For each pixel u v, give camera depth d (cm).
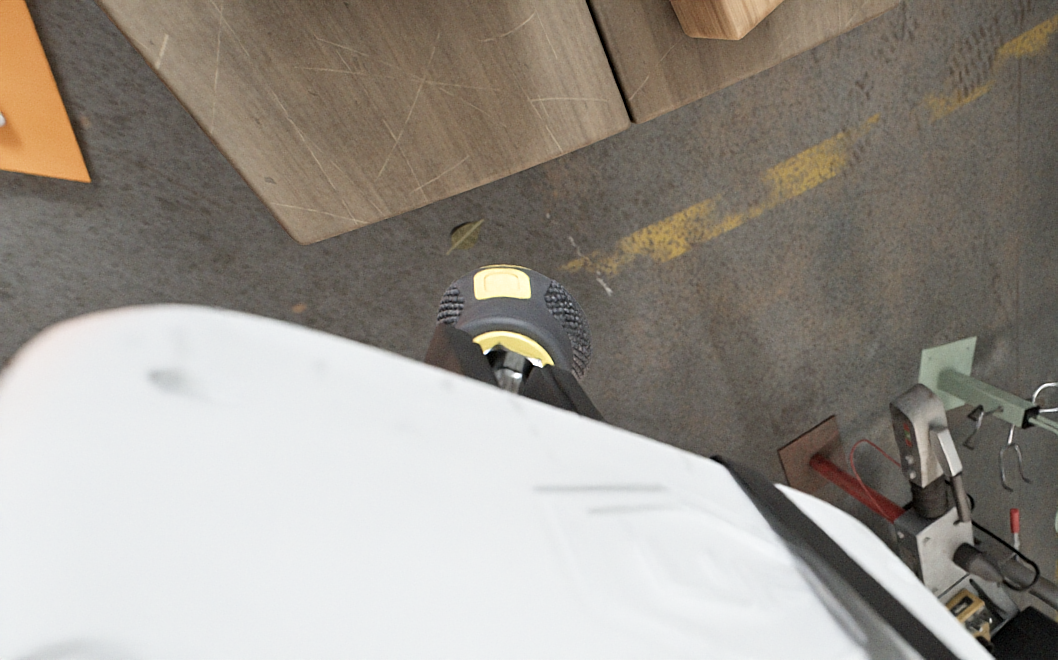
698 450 159.9
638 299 136.1
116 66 91.4
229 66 36.4
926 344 189.3
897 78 149.2
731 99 130.8
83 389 5.8
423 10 39.2
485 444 7.7
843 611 8.4
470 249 116.9
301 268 106.8
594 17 43.7
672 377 147.6
